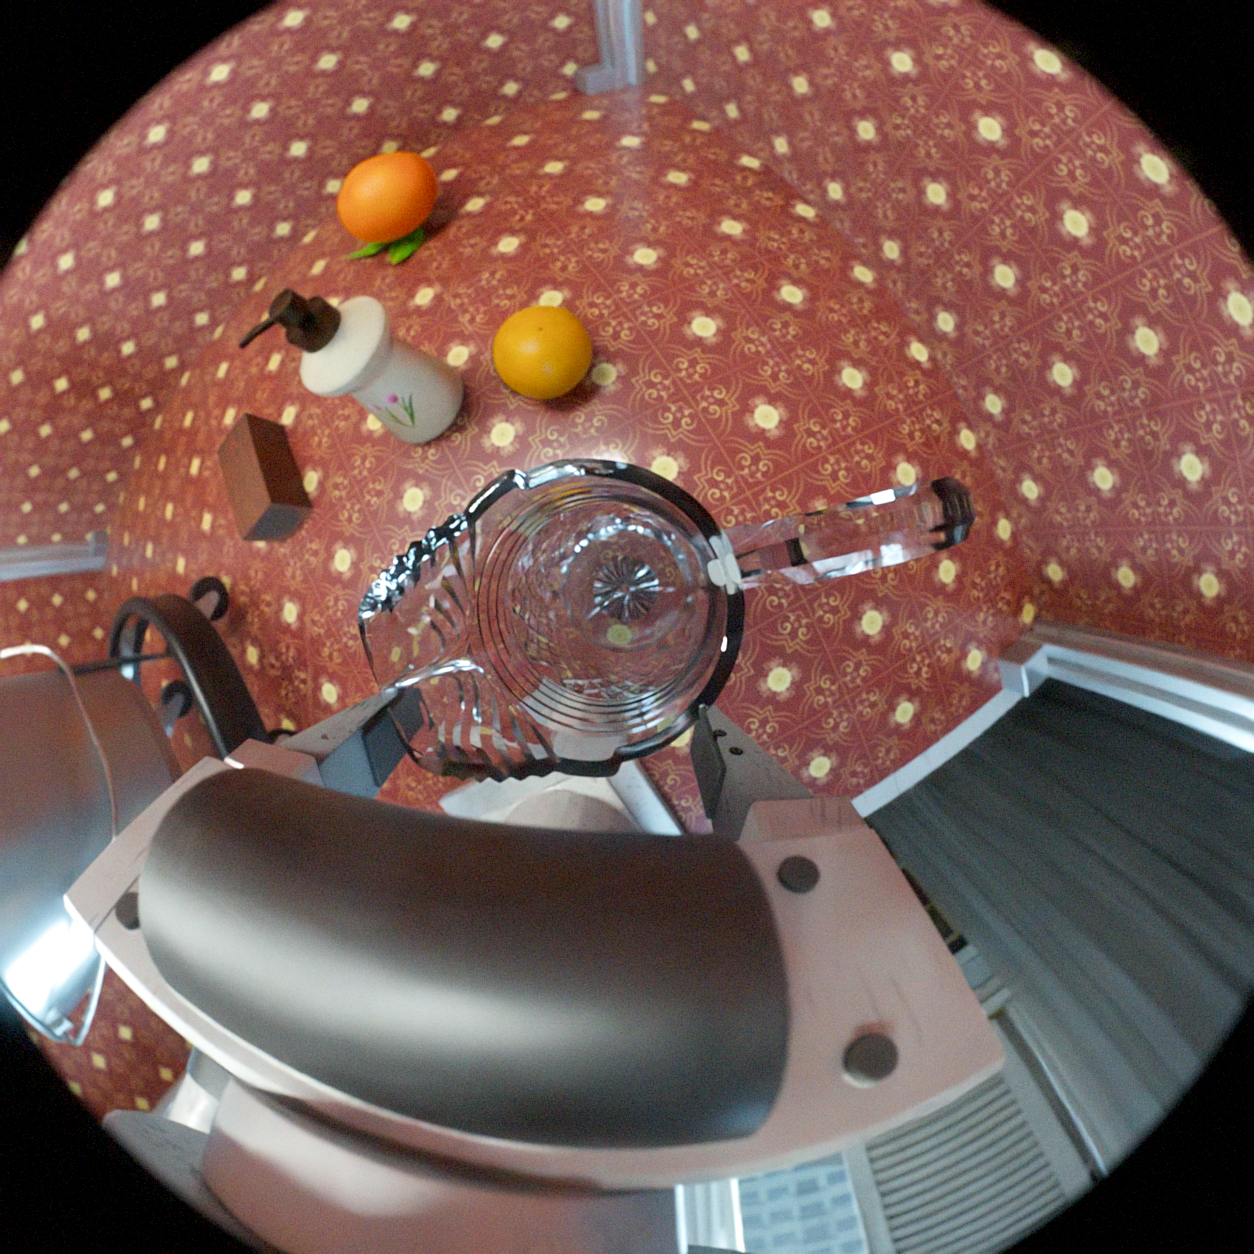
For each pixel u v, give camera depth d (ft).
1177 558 0.335
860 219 0.668
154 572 1.046
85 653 0.883
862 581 0.946
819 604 0.961
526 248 0.835
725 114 0.619
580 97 0.673
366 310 0.500
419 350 0.710
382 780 0.315
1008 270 0.411
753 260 0.818
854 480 0.908
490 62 0.402
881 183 0.503
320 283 0.848
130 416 0.761
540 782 1.010
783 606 0.966
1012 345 0.552
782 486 0.922
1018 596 0.922
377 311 0.512
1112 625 0.610
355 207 0.561
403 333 0.887
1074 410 0.484
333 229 0.802
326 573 1.004
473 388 0.912
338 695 1.061
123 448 0.837
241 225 0.524
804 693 0.997
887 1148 0.914
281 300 0.354
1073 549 0.683
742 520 0.940
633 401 0.906
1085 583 0.676
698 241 0.815
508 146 0.742
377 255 0.834
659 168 0.760
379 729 0.315
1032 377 0.553
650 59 0.490
